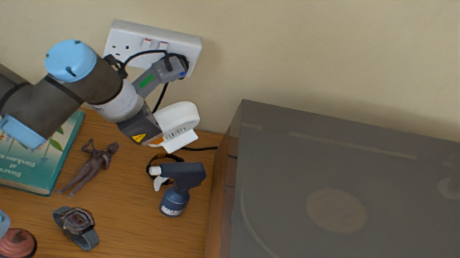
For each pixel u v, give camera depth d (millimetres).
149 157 1622
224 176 1499
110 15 1480
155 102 1652
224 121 1687
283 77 1582
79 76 1169
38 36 1527
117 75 1230
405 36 1488
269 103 1640
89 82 1184
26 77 1613
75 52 1166
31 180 1488
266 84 1599
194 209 1568
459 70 1548
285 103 1638
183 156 1645
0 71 1190
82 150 1577
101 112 1261
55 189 1520
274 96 1624
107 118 1277
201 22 1483
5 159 1503
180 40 1488
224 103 1646
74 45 1173
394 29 1476
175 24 1490
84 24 1499
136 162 1606
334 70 1562
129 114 1271
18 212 1470
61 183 1532
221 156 1575
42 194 1504
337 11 1450
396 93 1603
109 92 1219
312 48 1520
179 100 1644
